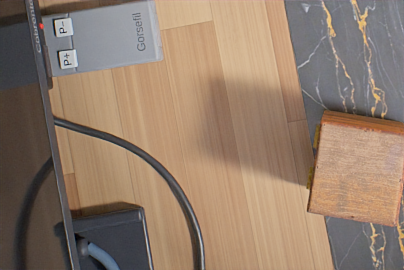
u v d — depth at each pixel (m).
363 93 0.640
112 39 0.623
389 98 0.640
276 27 0.643
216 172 0.639
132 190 0.638
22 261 0.484
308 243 0.637
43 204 0.529
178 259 0.636
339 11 0.642
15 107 0.515
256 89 0.641
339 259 0.635
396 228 0.636
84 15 0.624
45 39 0.623
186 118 0.640
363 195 0.547
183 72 0.641
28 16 0.563
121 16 0.624
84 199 0.638
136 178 0.638
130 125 0.640
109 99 0.640
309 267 0.636
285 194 0.638
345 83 0.640
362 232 0.636
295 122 0.640
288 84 0.641
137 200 0.638
